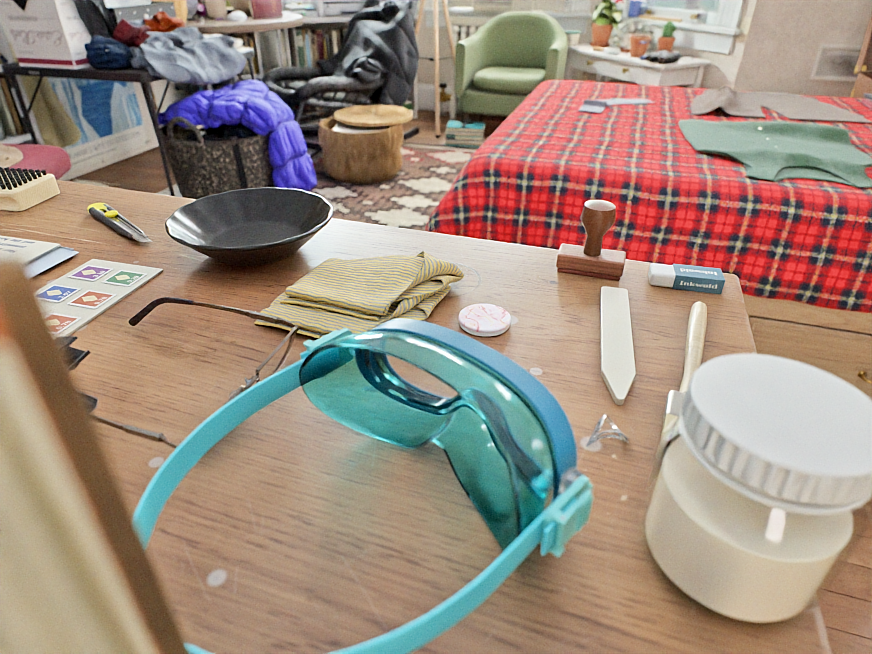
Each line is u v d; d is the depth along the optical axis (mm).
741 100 2177
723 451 213
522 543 226
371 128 3088
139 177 3184
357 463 321
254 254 489
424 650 235
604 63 3555
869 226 1297
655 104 2134
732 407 224
